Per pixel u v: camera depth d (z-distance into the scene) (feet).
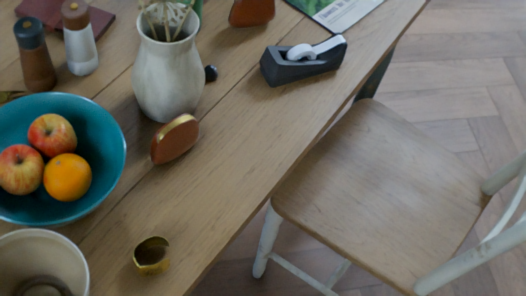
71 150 3.214
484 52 7.796
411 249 4.393
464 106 7.219
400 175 4.750
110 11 4.086
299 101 3.811
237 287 5.656
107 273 3.052
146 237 3.189
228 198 3.374
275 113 3.739
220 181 3.430
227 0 4.259
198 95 3.487
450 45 7.790
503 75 7.599
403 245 4.405
